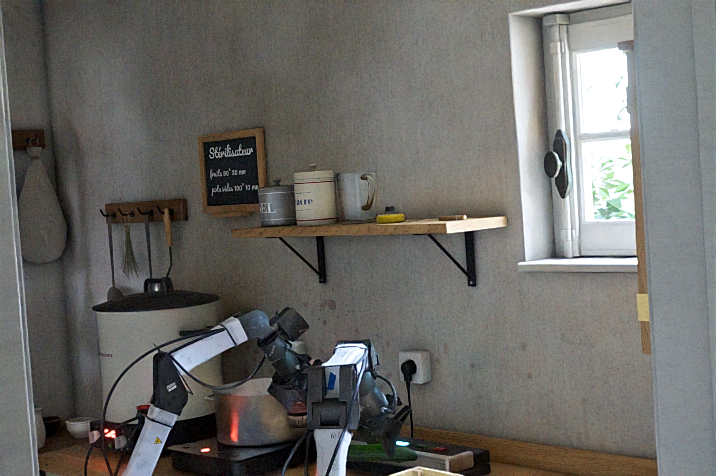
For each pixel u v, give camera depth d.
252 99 3.406
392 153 3.023
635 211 2.127
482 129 2.804
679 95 1.266
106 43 3.925
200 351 2.643
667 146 1.281
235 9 3.427
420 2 2.911
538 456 2.741
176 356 2.616
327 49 3.163
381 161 3.053
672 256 1.288
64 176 4.188
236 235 3.155
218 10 3.484
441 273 2.936
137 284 3.912
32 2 4.176
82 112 4.067
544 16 2.731
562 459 2.692
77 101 4.084
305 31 3.220
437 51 2.884
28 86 4.160
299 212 3.049
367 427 2.546
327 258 3.233
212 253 3.604
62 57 4.131
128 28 3.826
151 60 3.749
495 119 2.773
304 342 3.331
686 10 1.251
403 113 2.983
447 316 2.934
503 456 2.817
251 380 3.147
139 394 3.136
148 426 2.607
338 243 3.196
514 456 2.793
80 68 4.053
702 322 1.268
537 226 2.784
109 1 3.891
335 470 2.215
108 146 3.968
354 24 3.082
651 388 2.529
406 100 2.972
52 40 4.169
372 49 3.043
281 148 3.332
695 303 1.273
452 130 2.871
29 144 4.133
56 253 4.124
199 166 3.614
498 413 2.841
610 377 2.602
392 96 3.006
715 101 1.223
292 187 3.151
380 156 3.054
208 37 3.529
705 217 1.242
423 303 2.988
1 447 0.590
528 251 2.758
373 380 2.545
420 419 3.030
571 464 2.675
